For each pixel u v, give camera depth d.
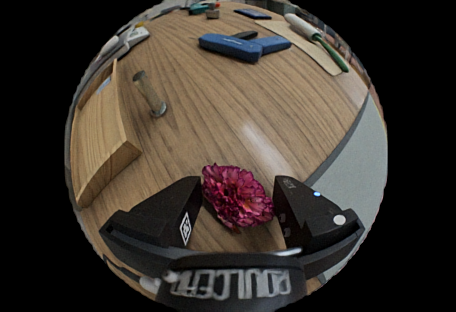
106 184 0.157
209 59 0.219
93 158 0.164
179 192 0.106
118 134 0.174
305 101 0.189
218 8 0.352
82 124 0.191
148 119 0.187
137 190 0.158
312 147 0.168
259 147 0.170
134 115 0.191
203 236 0.142
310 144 0.169
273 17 0.315
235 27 0.265
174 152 0.171
